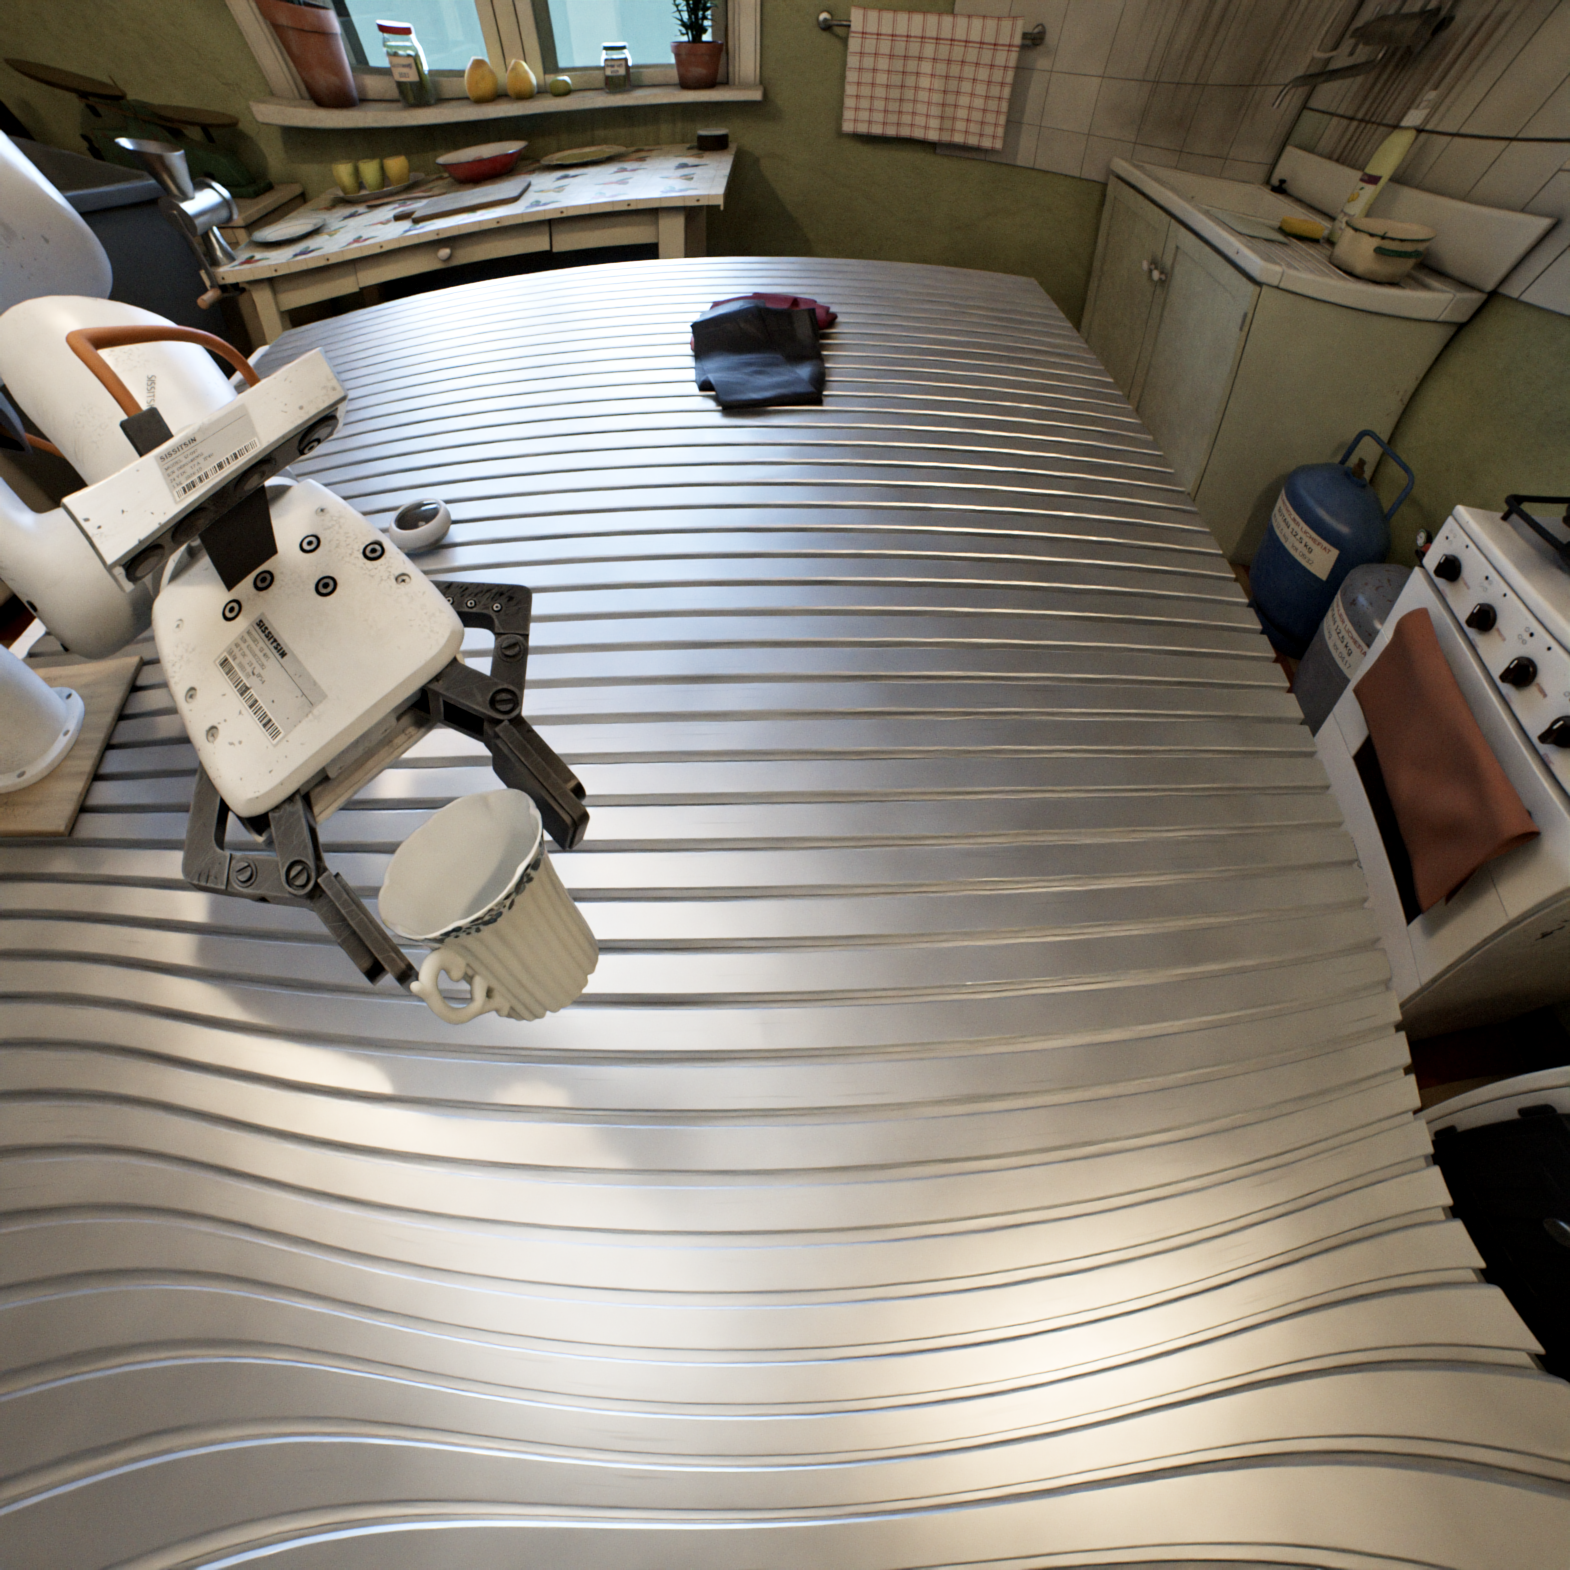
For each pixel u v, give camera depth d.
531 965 0.260
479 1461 0.325
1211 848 0.564
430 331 1.016
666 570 0.701
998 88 1.625
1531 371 1.189
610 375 0.900
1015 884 0.552
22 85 1.708
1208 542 0.767
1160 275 1.672
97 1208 0.388
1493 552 0.768
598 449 0.812
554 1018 0.485
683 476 0.779
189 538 0.192
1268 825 0.579
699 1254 0.412
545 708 0.615
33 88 1.707
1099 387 0.939
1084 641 0.672
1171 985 0.506
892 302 1.048
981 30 1.520
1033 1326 0.396
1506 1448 0.342
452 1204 0.416
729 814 0.569
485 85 1.588
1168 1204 0.424
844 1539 0.313
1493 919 0.775
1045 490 0.791
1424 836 0.867
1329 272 1.294
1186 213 1.468
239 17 1.562
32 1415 0.331
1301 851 0.564
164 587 0.227
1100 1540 0.312
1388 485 1.589
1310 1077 0.464
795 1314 0.394
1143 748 0.614
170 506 0.174
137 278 1.358
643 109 1.744
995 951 0.518
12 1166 0.390
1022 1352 0.377
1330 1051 0.486
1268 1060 0.485
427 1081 0.457
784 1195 0.433
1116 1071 0.474
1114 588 0.714
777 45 1.610
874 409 0.863
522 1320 0.380
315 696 0.235
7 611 1.806
